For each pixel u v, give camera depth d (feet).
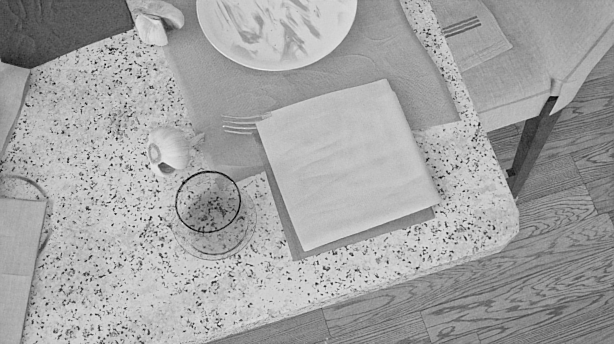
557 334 5.906
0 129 3.142
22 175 3.089
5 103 3.191
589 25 3.867
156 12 3.181
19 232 2.987
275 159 3.099
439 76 3.268
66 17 3.338
